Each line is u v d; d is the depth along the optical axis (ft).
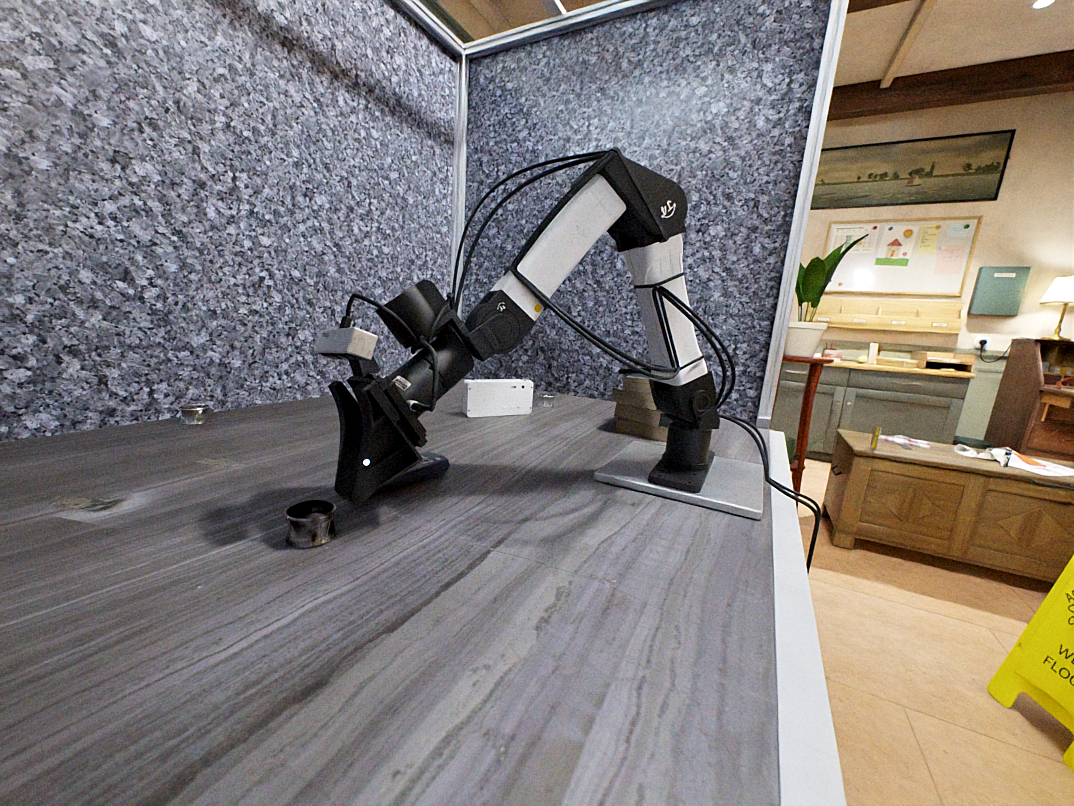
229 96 2.711
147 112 2.385
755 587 1.294
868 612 5.239
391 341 4.200
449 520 1.595
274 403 3.267
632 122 3.739
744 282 3.510
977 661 4.538
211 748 0.735
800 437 7.657
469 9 8.054
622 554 1.433
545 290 1.683
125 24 2.256
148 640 0.956
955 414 9.948
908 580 5.993
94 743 0.731
